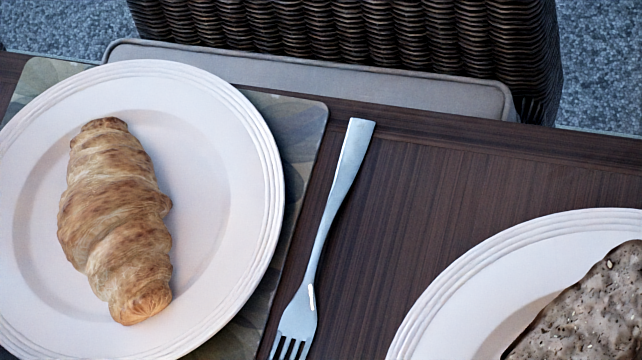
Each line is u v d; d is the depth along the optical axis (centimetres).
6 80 93.8
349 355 79.1
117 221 80.7
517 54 115.2
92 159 82.9
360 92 116.9
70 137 88.5
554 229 77.3
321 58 126.3
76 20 190.1
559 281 76.3
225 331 81.1
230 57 122.6
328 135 85.8
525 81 118.3
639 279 72.1
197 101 86.8
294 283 81.9
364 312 80.0
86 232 80.5
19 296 83.8
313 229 83.2
